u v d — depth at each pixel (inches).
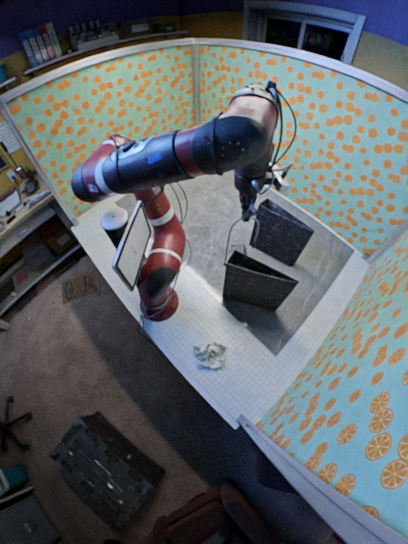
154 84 40.12
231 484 42.38
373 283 34.03
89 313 73.53
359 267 45.83
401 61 23.11
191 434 56.58
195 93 48.37
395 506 4.94
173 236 30.52
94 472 42.17
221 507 36.44
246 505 36.59
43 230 69.58
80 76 28.09
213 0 36.45
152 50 32.51
